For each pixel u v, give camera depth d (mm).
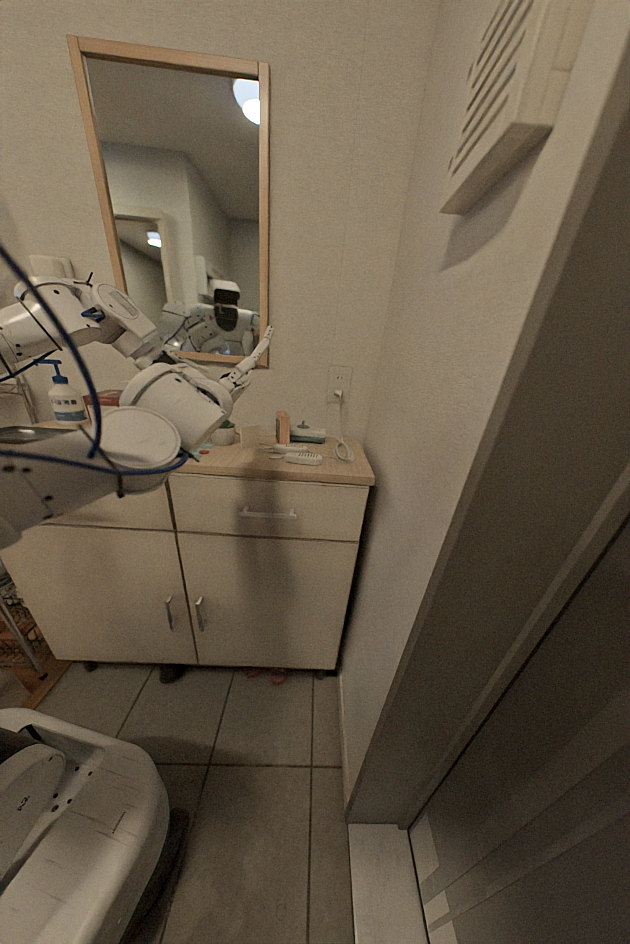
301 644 946
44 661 1039
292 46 605
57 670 1066
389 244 760
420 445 485
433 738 554
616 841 291
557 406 260
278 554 767
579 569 339
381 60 616
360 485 689
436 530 399
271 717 989
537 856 377
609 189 193
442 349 429
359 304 822
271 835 747
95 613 865
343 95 638
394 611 546
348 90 635
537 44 223
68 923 419
